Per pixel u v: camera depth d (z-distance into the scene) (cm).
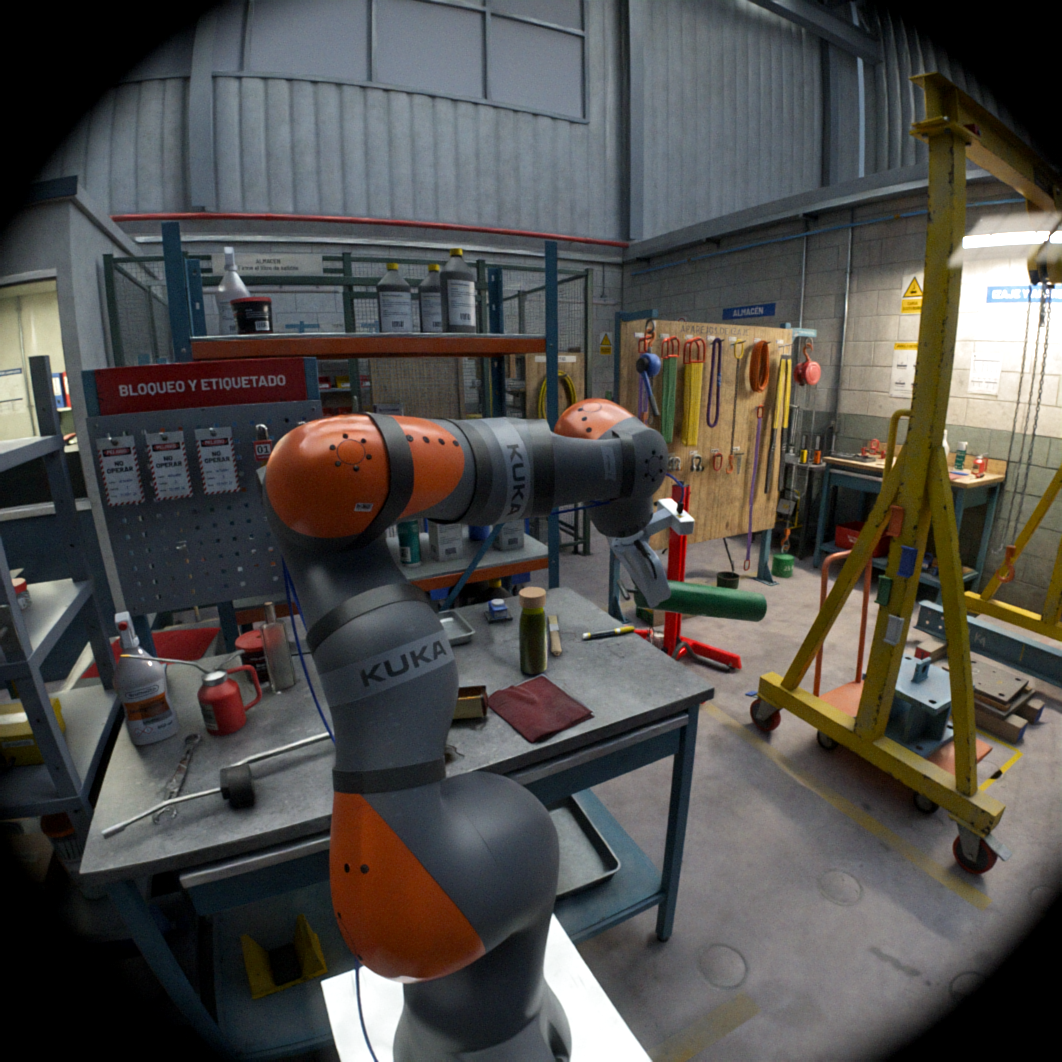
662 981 132.6
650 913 153.2
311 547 55.1
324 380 552.3
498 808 52.7
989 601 296.3
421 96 537.8
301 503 49.2
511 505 65.6
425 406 377.7
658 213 701.6
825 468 411.3
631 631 144.4
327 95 498.1
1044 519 323.2
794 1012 120.8
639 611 347.2
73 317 235.6
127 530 113.3
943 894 148.9
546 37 580.0
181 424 113.5
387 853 45.6
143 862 71.7
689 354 311.8
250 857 79.8
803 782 204.0
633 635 143.1
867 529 179.0
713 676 281.2
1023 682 230.5
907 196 366.5
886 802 190.2
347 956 118.9
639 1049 63.9
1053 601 262.1
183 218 459.9
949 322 145.0
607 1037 65.7
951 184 133.4
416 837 46.6
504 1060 51.5
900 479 165.9
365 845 45.9
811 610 356.2
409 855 45.9
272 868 84.2
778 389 358.2
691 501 352.6
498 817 51.8
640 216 667.4
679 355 319.4
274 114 482.1
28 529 247.8
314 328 550.1
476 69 558.0
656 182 690.3
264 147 489.9
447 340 145.4
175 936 127.5
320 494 48.7
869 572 224.2
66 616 96.6
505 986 54.0
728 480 363.0
